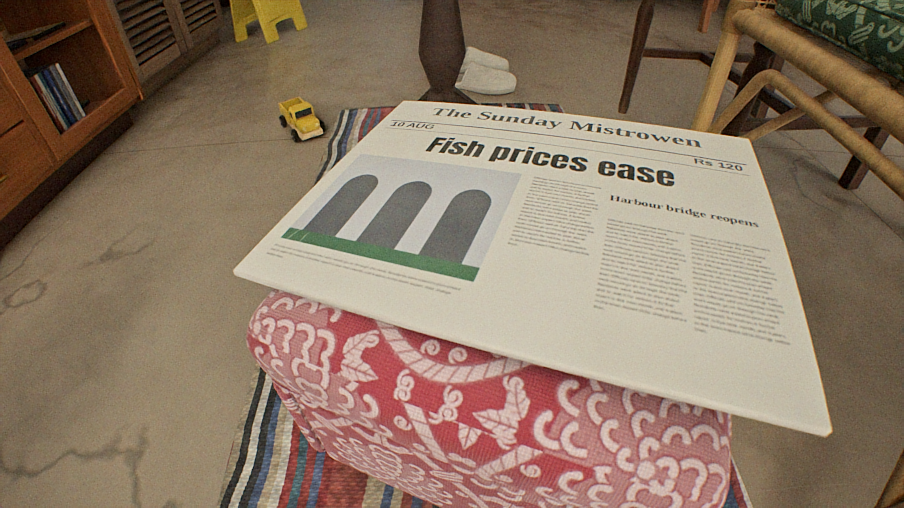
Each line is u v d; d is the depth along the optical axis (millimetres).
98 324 650
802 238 688
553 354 208
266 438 497
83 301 692
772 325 196
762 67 577
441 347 234
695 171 304
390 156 377
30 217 899
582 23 1752
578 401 205
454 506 337
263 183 918
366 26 1836
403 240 289
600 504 201
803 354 180
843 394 468
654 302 221
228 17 2350
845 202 758
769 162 880
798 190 796
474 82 1175
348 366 238
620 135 357
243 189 908
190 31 1565
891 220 708
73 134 959
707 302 214
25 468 470
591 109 1093
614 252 253
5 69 757
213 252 763
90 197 952
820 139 955
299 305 266
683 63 1367
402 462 305
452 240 282
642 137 351
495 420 208
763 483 407
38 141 861
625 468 186
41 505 436
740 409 169
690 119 1043
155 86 1454
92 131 1022
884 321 540
